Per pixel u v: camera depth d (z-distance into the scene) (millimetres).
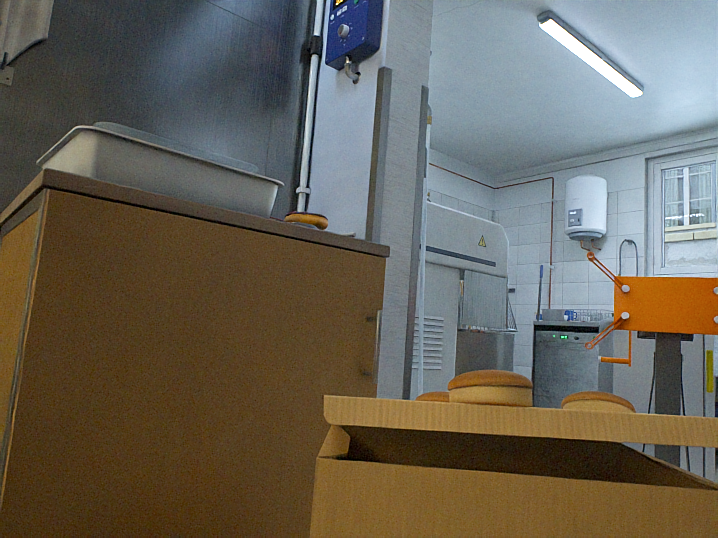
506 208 5630
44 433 842
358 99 1779
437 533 627
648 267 4505
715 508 623
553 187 5185
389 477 637
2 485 816
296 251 1161
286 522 1109
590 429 637
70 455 863
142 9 1622
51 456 846
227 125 1783
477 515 629
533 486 632
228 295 1055
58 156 1090
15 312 951
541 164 5371
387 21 1718
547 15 2933
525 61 3484
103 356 903
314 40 1974
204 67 1742
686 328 1571
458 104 4184
